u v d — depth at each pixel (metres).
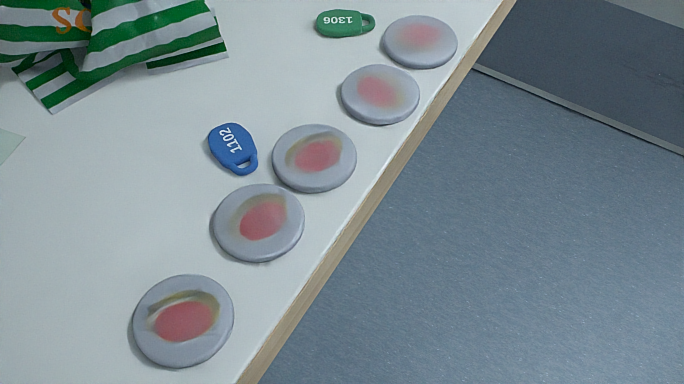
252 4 0.564
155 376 0.377
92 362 0.382
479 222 1.523
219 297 0.399
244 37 0.540
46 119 0.488
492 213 1.537
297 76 0.515
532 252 1.478
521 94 1.755
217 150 0.465
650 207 1.549
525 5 1.576
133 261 0.420
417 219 1.527
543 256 1.472
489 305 1.403
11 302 0.403
